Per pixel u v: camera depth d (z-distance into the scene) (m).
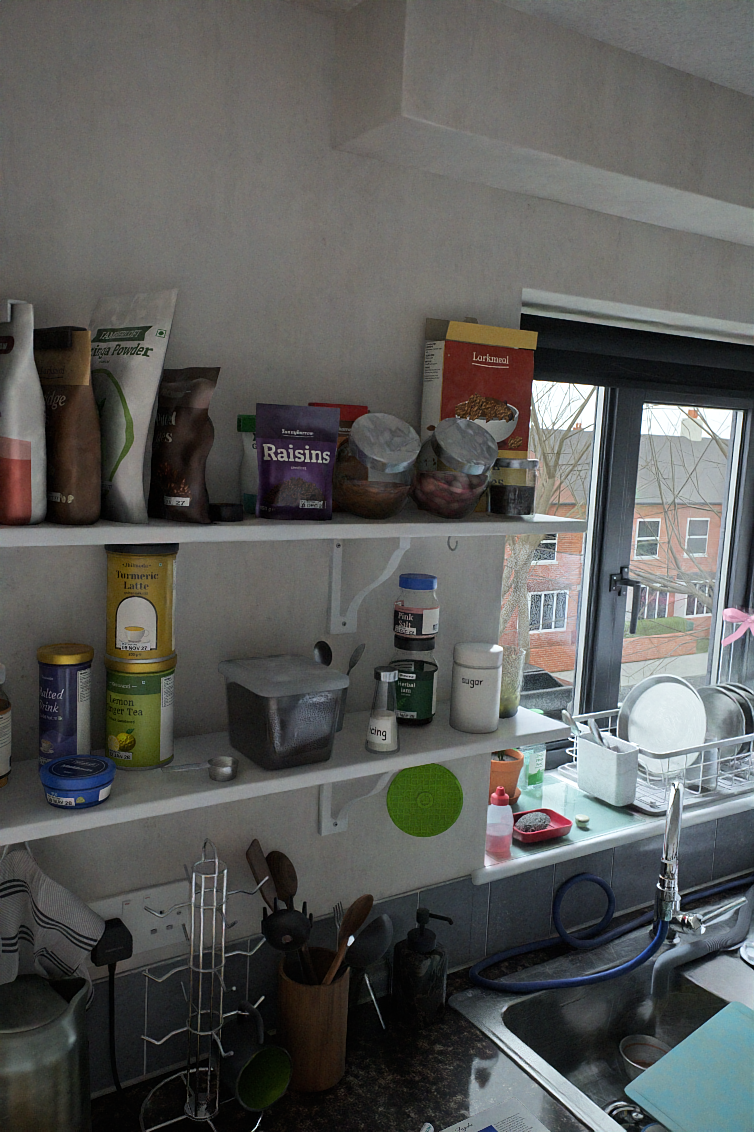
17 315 0.932
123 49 1.108
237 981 1.364
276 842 1.376
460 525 1.226
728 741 1.963
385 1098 1.285
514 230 1.456
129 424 0.997
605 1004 1.628
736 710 2.106
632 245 1.597
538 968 1.607
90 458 0.973
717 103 1.416
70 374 0.971
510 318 1.476
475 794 1.579
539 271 1.495
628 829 1.795
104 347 1.049
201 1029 1.343
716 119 1.420
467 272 1.419
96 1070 1.264
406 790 1.390
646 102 1.338
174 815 1.281
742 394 2.014
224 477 1.251
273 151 1.225
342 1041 1.308
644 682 2.104
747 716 2.122
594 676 2.139
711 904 1.864
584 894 1.752
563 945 1.691
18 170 1.064
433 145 1.235
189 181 1.171
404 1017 1.440
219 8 1.162
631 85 1.318
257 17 1.189
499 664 1.336
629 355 1.791
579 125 1.278
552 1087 1.318
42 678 1.086
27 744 1.159
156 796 1.060
